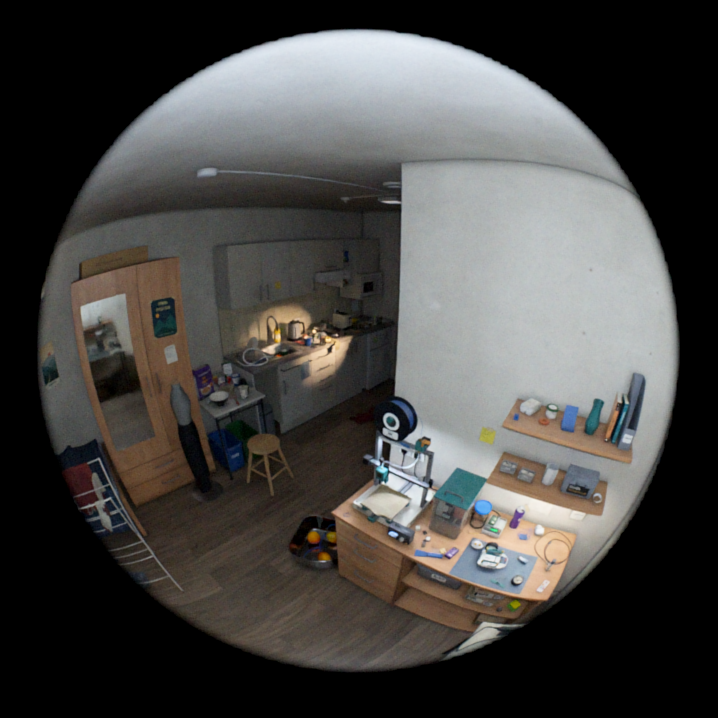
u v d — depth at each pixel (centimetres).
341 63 42.0
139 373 208.2
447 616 138.8
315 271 372.8
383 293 471.9
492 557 116.9
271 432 344.4
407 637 129.9
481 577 109.4
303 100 62.7
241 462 296.1
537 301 118.5
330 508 253.5
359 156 128.9
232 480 277.8
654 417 84.8
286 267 338.8
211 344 321.3
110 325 180.7
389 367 500.3
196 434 235.8
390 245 441.9
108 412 187.7
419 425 174.9
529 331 124.1
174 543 189.7
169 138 68.3
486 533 135.0
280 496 264.0
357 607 159.0
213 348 324.3
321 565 187.7
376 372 465.4
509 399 137.3
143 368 210.5
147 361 212.5
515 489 117.9
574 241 100.3
